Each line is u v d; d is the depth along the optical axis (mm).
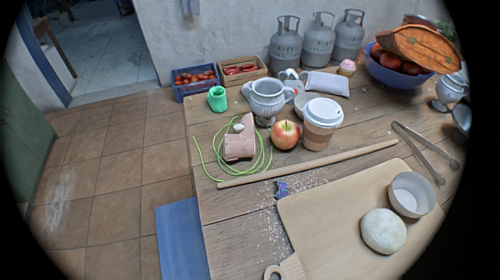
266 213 425
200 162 528
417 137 520
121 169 1401
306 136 512
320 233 371
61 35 3742
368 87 714
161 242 683
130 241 1049
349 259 332
